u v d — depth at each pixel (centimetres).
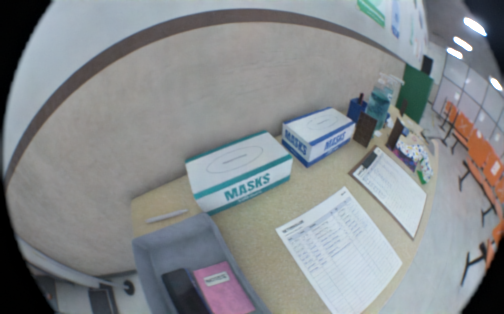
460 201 59.3
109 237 36.3
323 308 16.3
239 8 22.3
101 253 36.5
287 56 36.4
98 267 38.7
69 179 17.5
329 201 34.4
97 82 15.3
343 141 46.3
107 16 8.1
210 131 39.6
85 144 19.1
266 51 33.0
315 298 18.5
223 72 31.7
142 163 33.0
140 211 33.0
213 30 23.8
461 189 67.6
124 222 38.2
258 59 33.5
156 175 37.5
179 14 17.6
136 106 24.8
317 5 27.4
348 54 45.9
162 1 13.5
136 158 31.2
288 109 48.9
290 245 27.9
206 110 35.5
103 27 9.2
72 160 17.2
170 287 18.9
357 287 17.7
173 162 38.6
